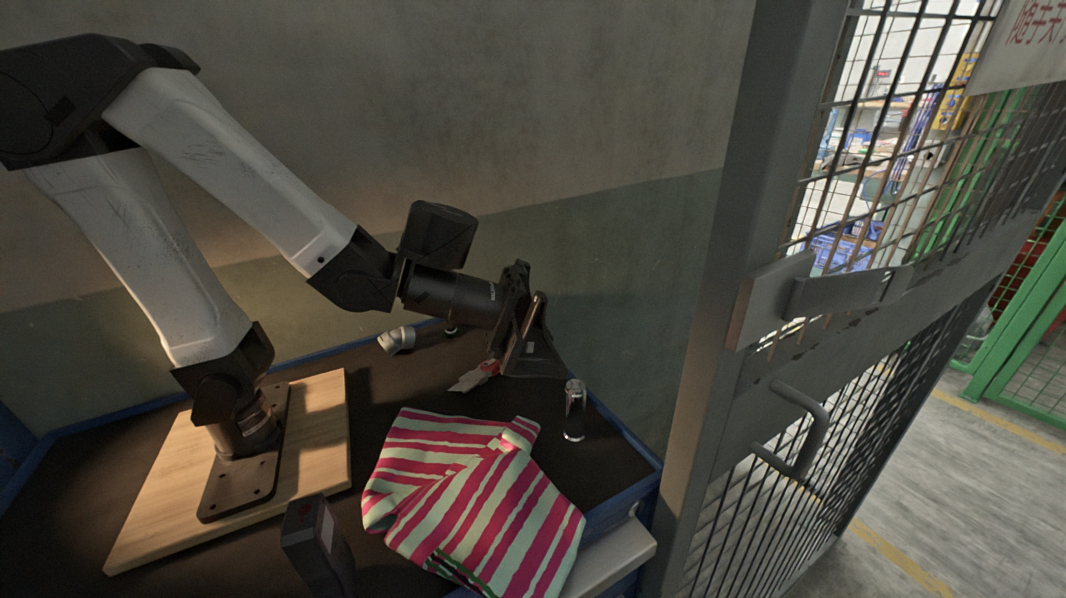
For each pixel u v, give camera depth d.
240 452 0.447
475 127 0.626
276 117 0.502
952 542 1.218
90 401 0.535
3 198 0.421
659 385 1.223
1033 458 1.455
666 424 1.353
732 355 0.296
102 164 0.295
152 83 0.277
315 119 0.522
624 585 0.497
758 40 0.208
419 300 0.406
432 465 0.449
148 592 0.350
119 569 0.363
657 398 1.251
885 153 2.443
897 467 1.453
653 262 0.967
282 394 0.540
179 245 0.352
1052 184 0.670
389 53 0.531
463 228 0.381
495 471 0.410
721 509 0.487
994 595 1.092
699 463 0.353
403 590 0.341
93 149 0.286
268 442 0.459
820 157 2.376
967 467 1.438
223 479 0.423
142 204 0.324
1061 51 0.377
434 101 0.582
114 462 0.482
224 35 0.449
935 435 1.568
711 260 0.272
